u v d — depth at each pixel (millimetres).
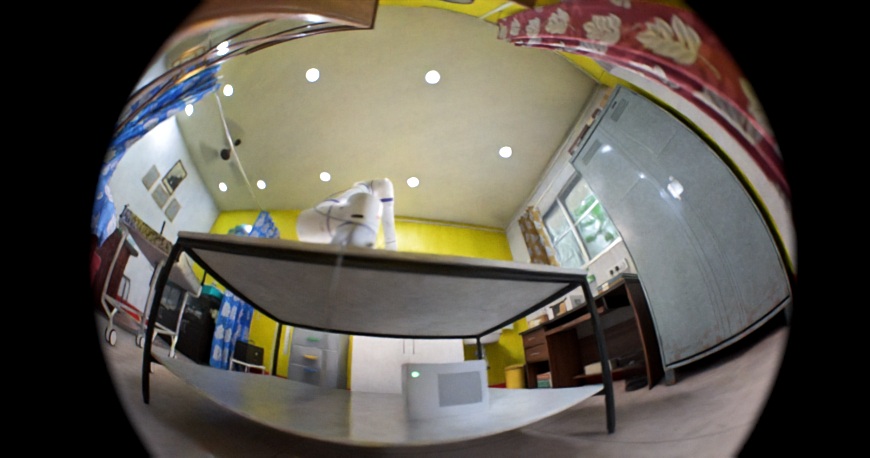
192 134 929
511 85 1535
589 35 220
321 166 2249
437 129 2025
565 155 2050
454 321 1260
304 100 1424
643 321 819
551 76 1363
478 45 1172
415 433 420
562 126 1890
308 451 439
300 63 1034
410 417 574
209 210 2014
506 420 478
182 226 1351
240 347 1270
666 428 201
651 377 613
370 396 1079
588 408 799
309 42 866
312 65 1107
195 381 209
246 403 303
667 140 529
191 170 1294
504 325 1372
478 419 539
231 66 602
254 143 1631
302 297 843
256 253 451
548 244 2250
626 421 423
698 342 369
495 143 2194
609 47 219
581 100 1529
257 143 1651
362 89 1501
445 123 1963
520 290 858
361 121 1828
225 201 2244
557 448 472
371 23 508
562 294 885
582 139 1306
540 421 862
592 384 1376
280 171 2143
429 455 602
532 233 2578
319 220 665
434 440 367
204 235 384
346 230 610
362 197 703
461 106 1783
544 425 777
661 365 669
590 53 337
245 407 272
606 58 285
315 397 738
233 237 432
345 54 1115
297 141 1842
